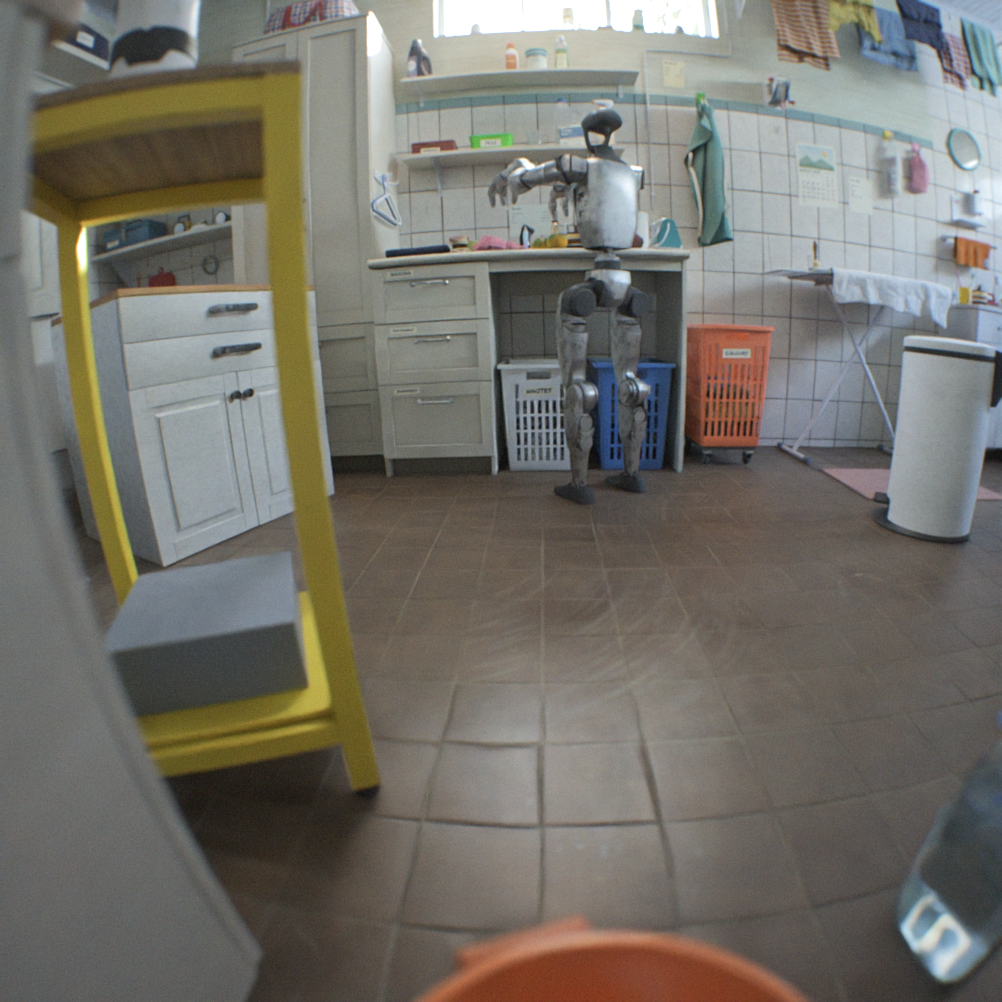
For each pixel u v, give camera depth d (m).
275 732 0.591
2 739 0.174
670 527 1.584
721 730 0.757
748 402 2.142
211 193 0.675
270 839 0.580
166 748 0.545
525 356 2.562
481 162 2.240
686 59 2.038
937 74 1.861
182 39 0.443
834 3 1.577
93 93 0.328
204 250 2.455
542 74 2.022
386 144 2.106
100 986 0.182
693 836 0.576
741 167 2.196
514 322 2.513
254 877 0.521
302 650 0.669
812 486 1.933
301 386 0.495
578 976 0.271
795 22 1.765
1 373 0.185
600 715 0.816
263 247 2.038
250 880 0.516
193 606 0.660
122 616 0.626
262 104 0.401
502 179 1.762
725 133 2.148
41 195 0.471
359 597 1.227
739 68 2.026
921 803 0.546
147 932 0.238
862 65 1.926
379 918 0.486
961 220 2.085
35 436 0.212
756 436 2.190
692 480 2.055
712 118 2.066
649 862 0.548
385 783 0.687
